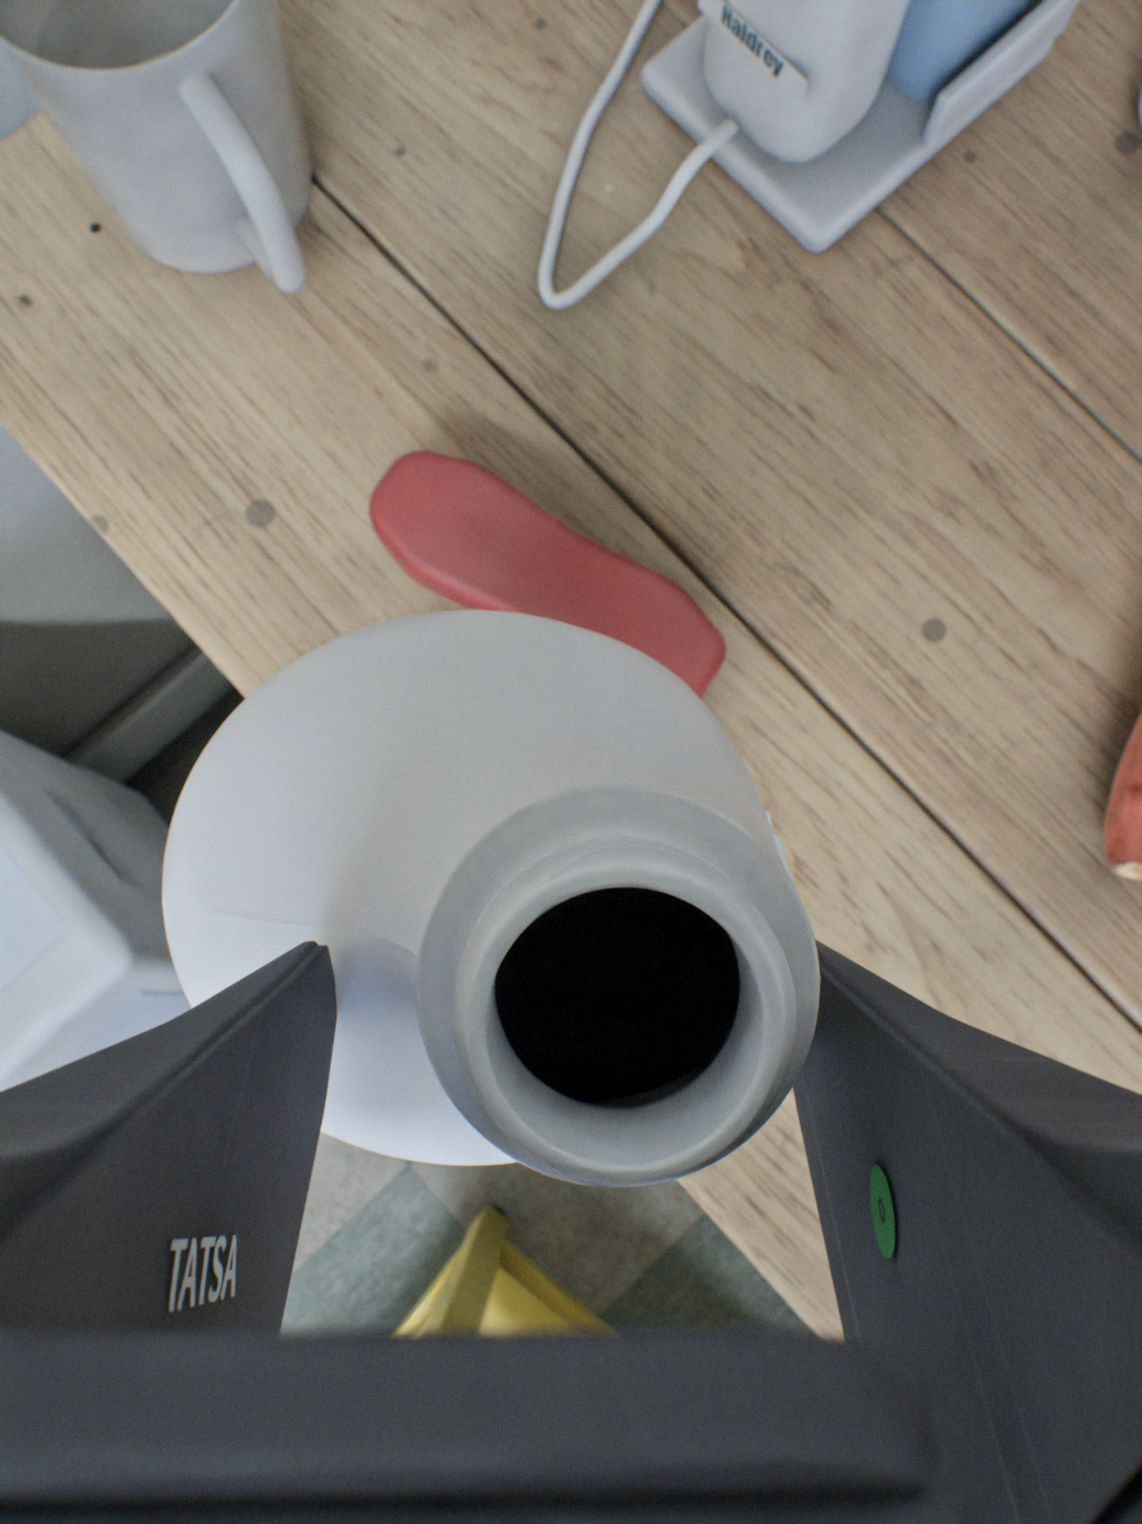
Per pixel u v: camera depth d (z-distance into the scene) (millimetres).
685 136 519
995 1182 88
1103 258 511
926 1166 102
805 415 499
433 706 159
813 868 469
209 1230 107
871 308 506
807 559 489
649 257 510
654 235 511
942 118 486
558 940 299
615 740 149
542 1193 1313
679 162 517
